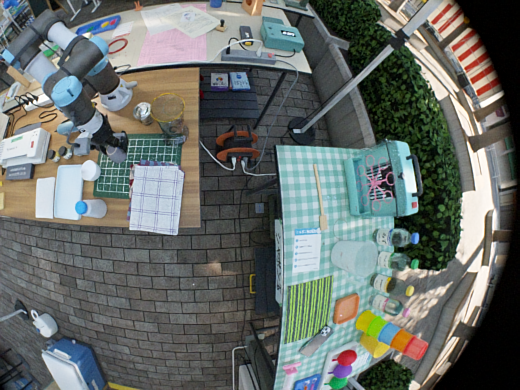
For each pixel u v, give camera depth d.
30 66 0.238
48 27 0.206
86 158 0.538
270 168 1.303
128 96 0.563
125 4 1.645
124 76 0.603
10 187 0.488
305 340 0.467
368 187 0.531
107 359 0.923
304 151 0.588
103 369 0.886
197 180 0.548
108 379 0.859
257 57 0.618
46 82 0.244
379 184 0.471
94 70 0.390
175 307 1.088
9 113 0.548
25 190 0.495
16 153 0.448
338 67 1.072
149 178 0.509
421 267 0.523
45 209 0.493
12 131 0.528
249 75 1.305
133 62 0.618
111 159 0.505
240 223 1.222
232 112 1.232
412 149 0.629
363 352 0.446
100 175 0.529
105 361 0.914
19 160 0.481
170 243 1.171
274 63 0.640
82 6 1.640
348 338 0.466
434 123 0.491
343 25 0.953
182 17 0.685
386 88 0.735
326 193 0.567
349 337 0.467
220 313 1.098
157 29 0.662
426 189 0.549
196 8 0.708
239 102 1.251
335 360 0.418
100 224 0.504
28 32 0.178
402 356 0.949
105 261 1.110
